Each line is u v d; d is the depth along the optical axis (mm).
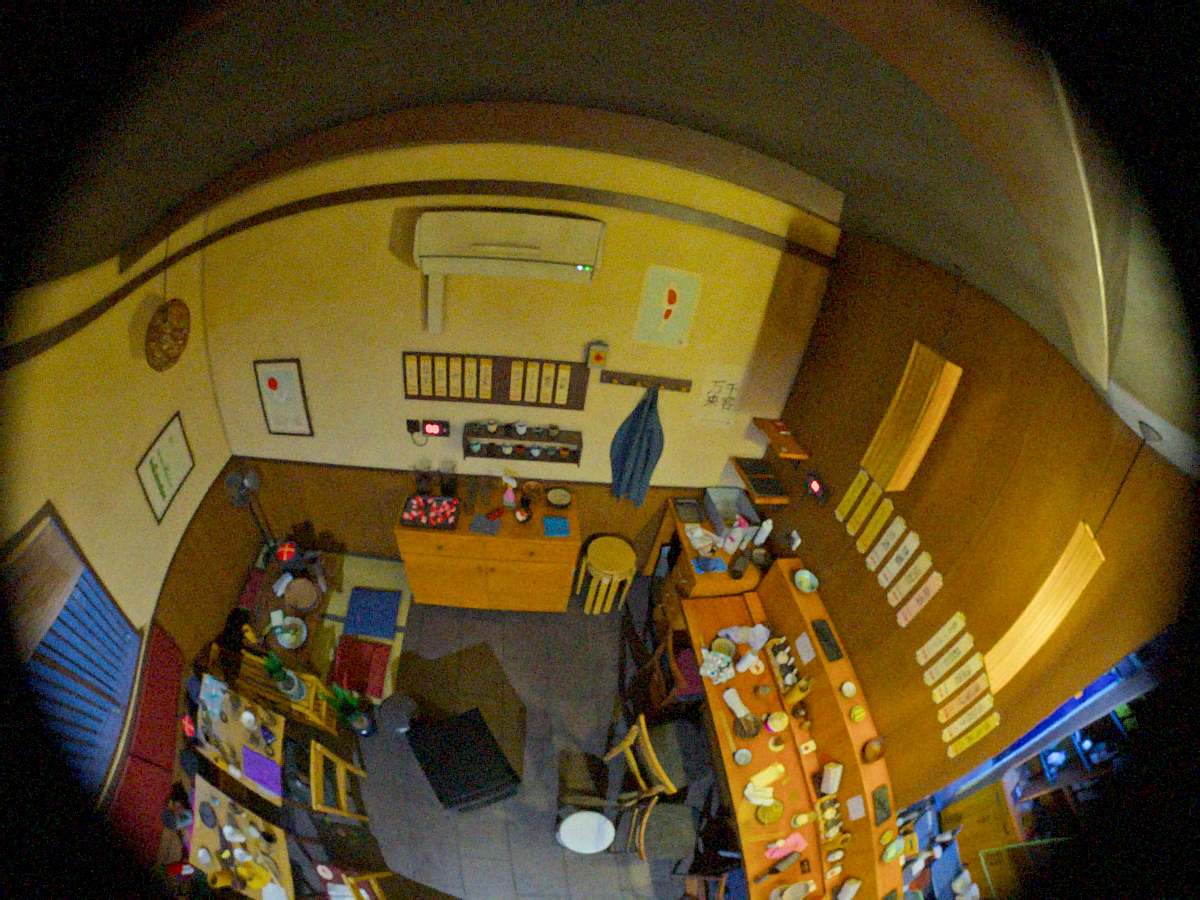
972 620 899
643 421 2340
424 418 2258
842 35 96
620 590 3132
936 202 439
